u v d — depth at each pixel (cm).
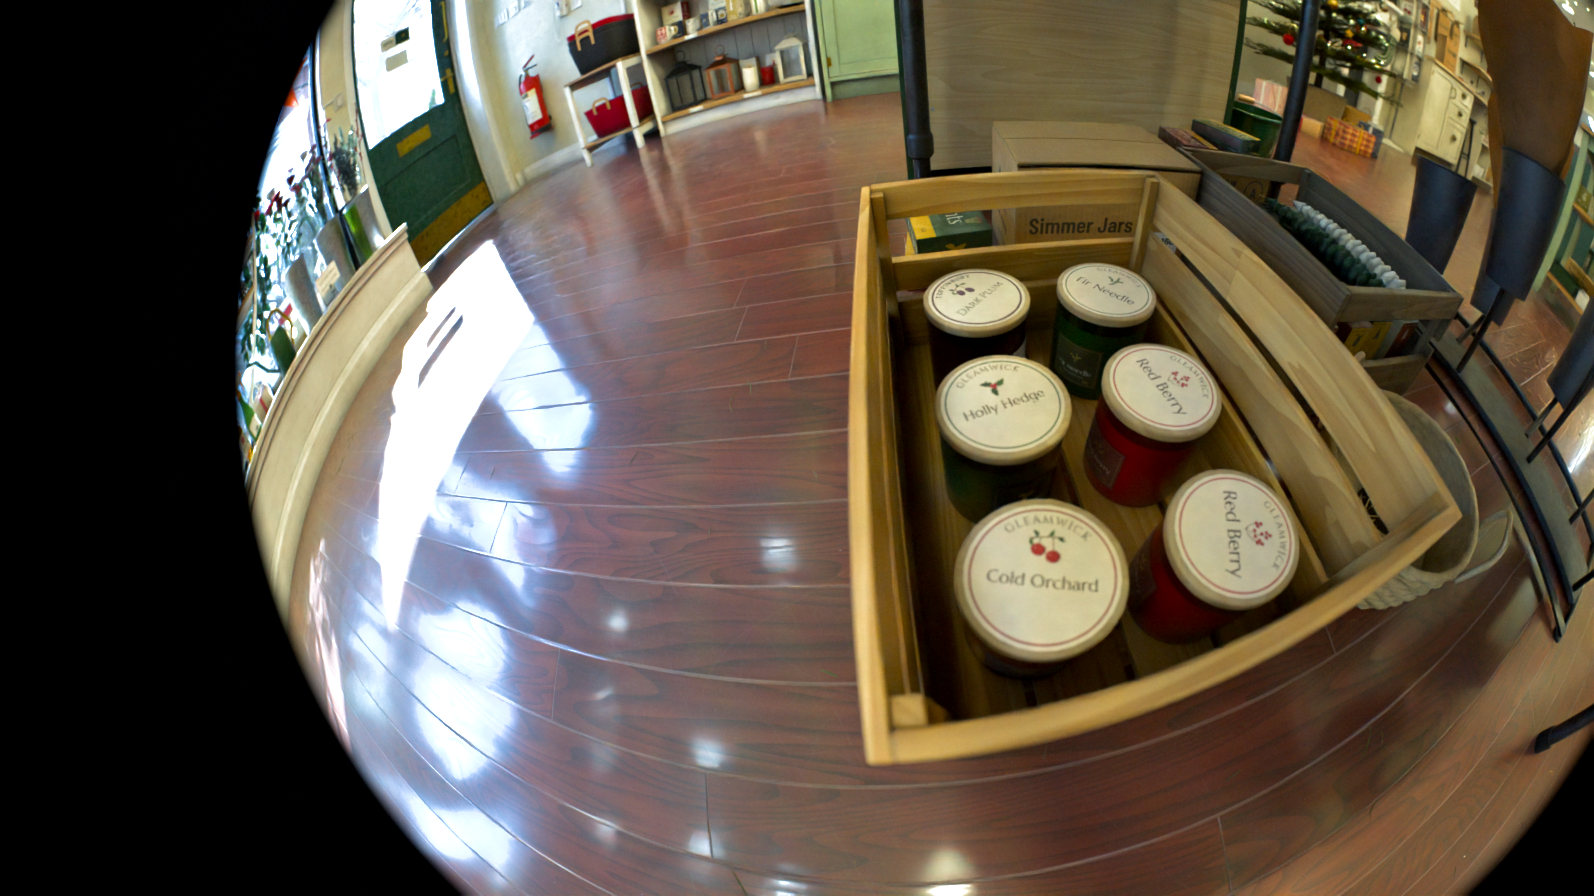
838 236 72.8
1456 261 76.5
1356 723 18.6
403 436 39.2
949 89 65.2
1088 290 39.5
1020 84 65.7
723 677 25.9
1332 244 43.9
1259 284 28.4
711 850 15.0
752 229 77.7
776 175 99.8
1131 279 40.8
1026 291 39.5
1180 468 31.5
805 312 57.7
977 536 23.5
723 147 130.5
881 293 38.5
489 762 11.9
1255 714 22.1
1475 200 159.0
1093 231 54.1
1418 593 20.5
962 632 28.6
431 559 25.5
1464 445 35.5
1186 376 31.5
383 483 30.5
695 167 116.8
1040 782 21.1
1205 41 60.0
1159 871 14.5
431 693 13.0
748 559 33.4
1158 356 33.1
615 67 159.1
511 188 172.0
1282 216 51.9
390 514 27.1
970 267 44.4
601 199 111.2
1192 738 21.9
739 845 15.9
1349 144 149.6
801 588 31.9
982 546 23.0
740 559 33.4
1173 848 15.7
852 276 63.4
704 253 72.5
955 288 40.0
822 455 41.4
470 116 126.2
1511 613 17.4
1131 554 32.2
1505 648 15.0
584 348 54.8
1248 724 21.7
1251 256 28.8
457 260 107.2
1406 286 39.4
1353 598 11.3
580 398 47.1
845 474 39.9
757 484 38.9
